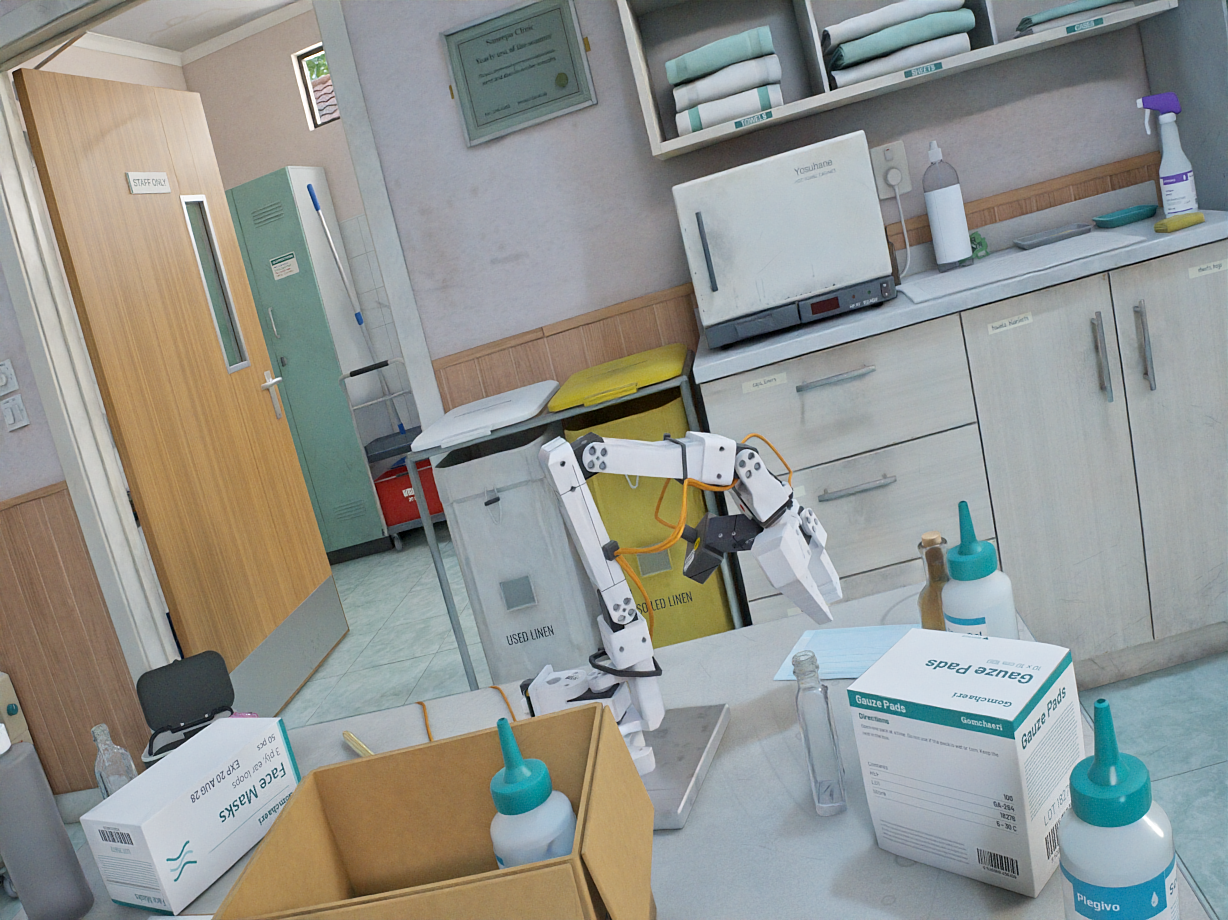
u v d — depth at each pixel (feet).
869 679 2.122
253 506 11.993
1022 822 1.850
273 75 17.698
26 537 9.486
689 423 7.026
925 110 7.692
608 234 8.204
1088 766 1.468
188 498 10.653
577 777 2.156
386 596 15.037
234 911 1.758
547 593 7.571
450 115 8.147
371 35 8.079
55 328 9.166
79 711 9.849
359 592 15.693
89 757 9.960
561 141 8.088
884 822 2.149
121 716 9.788
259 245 16.678
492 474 7.411
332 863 2.184
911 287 7.095
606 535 2.653
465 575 7.707
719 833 2.439
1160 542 6.583
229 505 11.457
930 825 2.043
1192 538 6.548
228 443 11.707
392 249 8.395
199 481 10.933
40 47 8.681
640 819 2.011
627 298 8.298
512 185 8.211
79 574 9.491
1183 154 6.572
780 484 2.767
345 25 8.048
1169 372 6.338
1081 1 6.573
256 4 16.585
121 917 2.821
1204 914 1.680
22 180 8.981
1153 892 1.376
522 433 8.354
